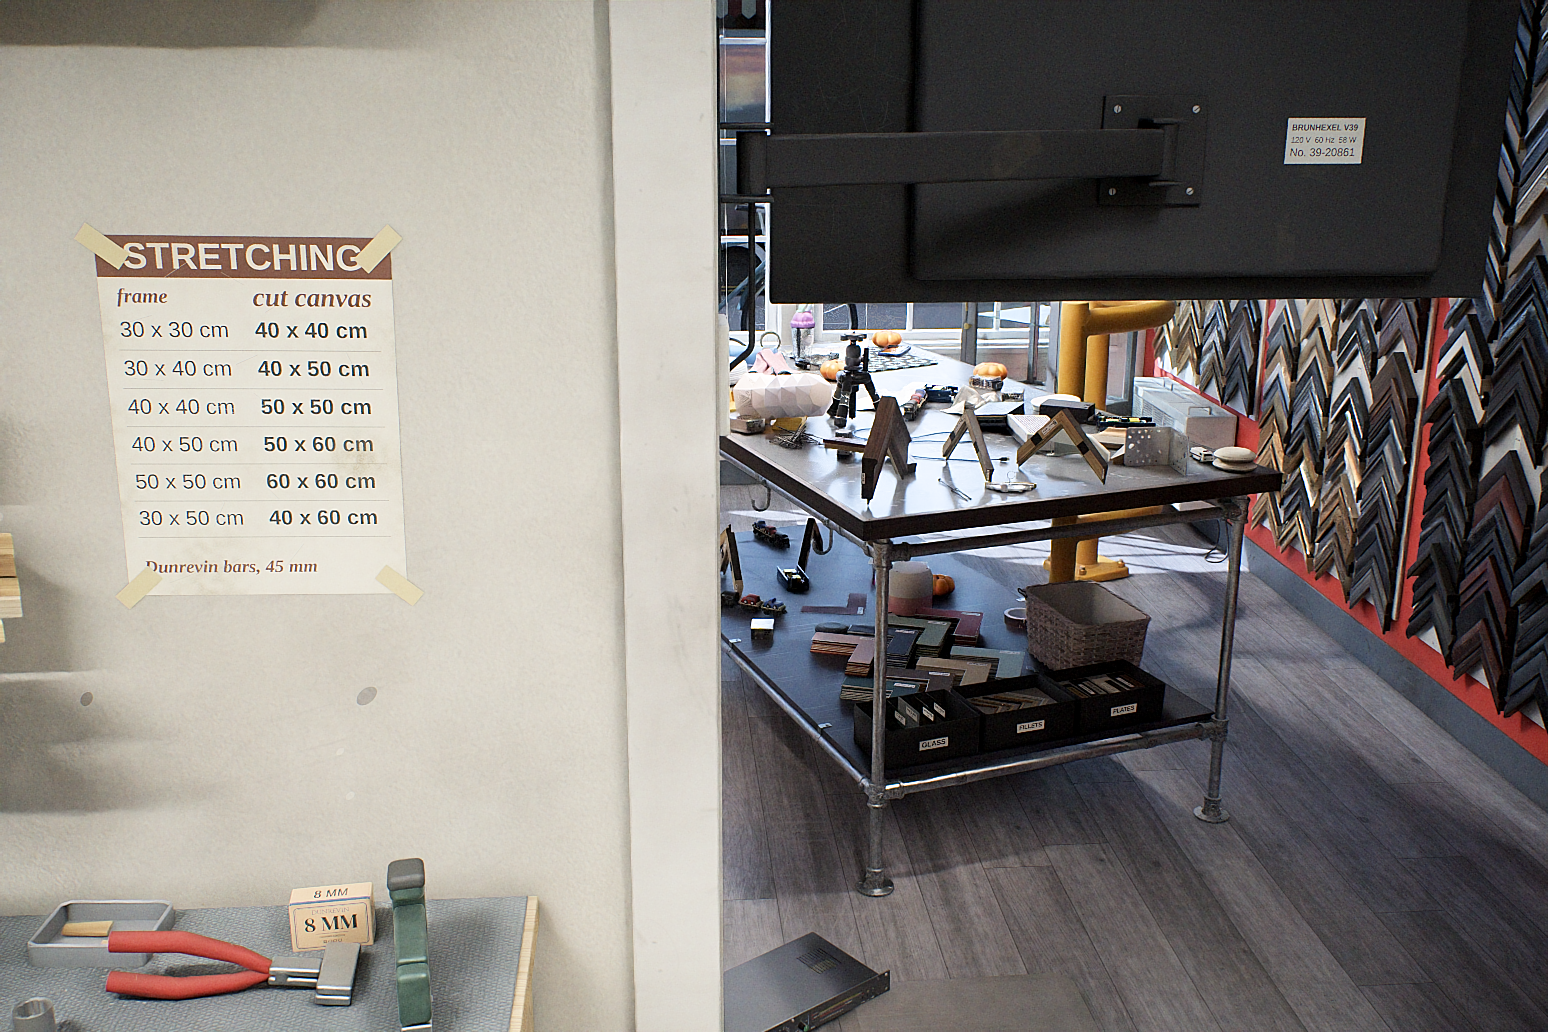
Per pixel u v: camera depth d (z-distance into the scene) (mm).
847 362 3792
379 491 1417
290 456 1401
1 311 1345
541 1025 1592
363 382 1387
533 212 1358
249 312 1362
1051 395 4039
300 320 1367
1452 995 2903
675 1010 1579
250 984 1358
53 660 1439
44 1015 1267
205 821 1497
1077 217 1703
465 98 1326
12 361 1358
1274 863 3390
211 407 1383
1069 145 1579
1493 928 3132
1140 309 4531
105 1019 1327
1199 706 3592
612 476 1432
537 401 1406
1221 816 3590
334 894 1434
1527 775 3697
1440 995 2903
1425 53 1683
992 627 4106
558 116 1336
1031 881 3312
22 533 1402
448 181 1344
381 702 1477
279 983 1356
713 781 1509
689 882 1539
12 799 1474
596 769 1515
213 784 1487
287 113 1317
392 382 1389
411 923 1340
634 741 1490
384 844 1519
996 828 3546
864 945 3066
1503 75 1727
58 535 1405
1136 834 3519
